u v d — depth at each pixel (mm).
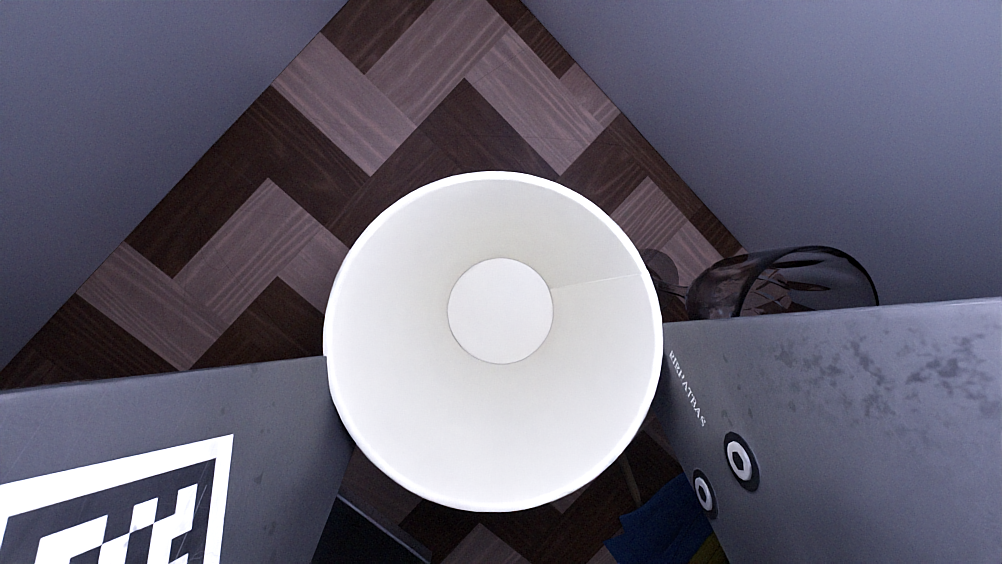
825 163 215
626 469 362
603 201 339
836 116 188
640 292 84
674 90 261
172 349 314
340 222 317
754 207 297
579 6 265
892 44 148
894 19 142
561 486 80
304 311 322
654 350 81
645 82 277
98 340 307
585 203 80
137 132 241
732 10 186
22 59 170
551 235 110
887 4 140
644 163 339
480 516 361
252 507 54
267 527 56
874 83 164
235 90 277
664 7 214
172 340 314
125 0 184
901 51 148
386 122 312
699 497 69
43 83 182
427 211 89
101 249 290
